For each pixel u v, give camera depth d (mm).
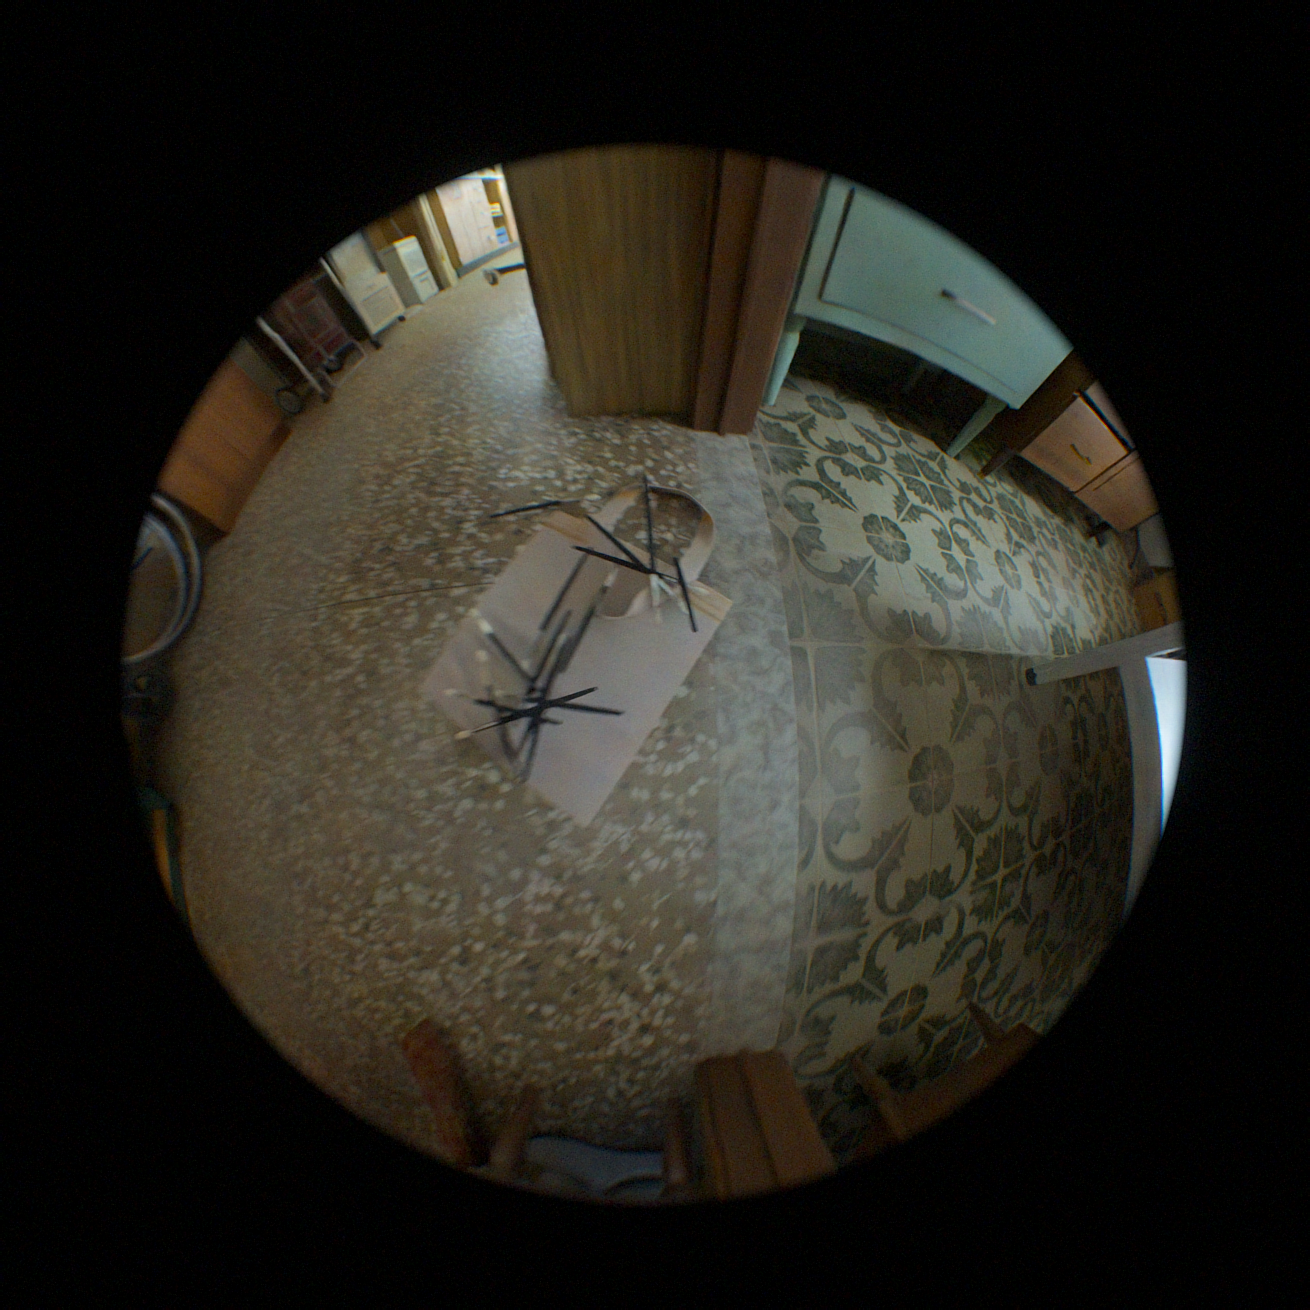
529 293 773
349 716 348
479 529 414
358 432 529
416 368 608
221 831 280
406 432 501
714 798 329
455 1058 223
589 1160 145
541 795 330
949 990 237
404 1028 230
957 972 244
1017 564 416
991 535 430
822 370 550
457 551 406
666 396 439
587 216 144
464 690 353
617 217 148
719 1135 123
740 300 230
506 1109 197
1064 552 442
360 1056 194
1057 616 390
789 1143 98
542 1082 222
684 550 399
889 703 351
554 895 302
